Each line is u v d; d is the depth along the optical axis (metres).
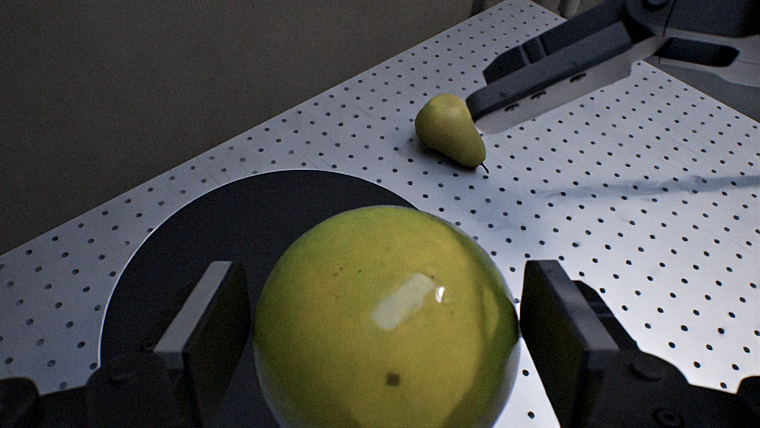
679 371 0.082
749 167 0.617
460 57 0.728
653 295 0.496
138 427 0.072
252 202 0.363
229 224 0.350
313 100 0.649
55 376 0.416
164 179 0.553
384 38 0.883
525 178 0.585
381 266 0.110
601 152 0.619
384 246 0.113
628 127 0.651
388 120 0.633
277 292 0.118
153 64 0.608
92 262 0.484
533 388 0.432
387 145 0.606
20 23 0.485
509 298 0.124
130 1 0.543
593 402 0.088
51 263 0.481
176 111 0.674
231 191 0.369
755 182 0.602
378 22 0.846
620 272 0.511
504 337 0.115
